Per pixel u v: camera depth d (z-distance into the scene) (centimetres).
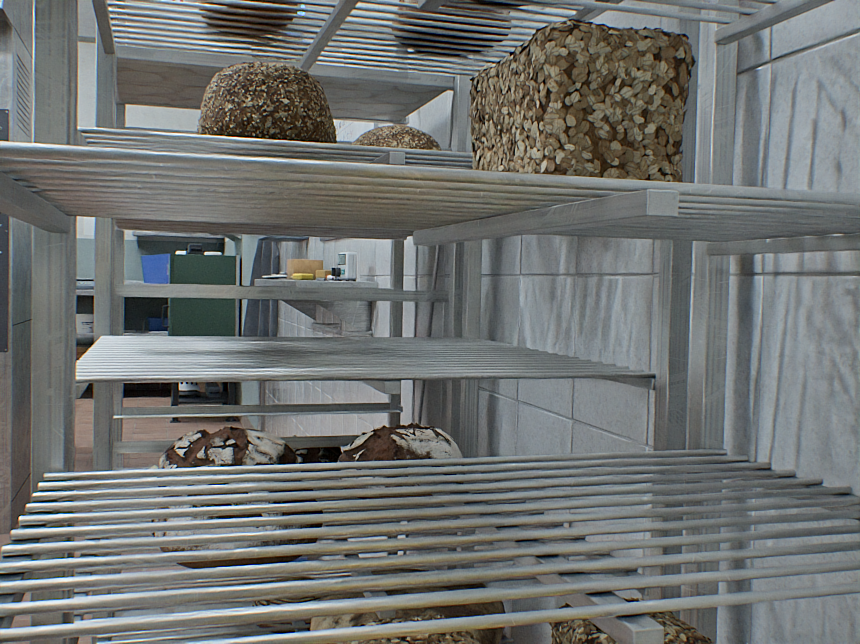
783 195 44.2
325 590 45.0
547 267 135.1
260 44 133.2
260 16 120.4
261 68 89.2
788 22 83.7
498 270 154.6
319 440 157.2
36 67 68.6
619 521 113.3
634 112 53.2
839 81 77.4
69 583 44.5
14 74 343.8
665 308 93.3
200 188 45.6
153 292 148.1
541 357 113.7
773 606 84.9
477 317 154.0
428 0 74.3
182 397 652.1
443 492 67.0
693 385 88.3
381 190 45.0
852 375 75.6
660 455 83.0
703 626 87.8
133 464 480.9
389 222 68.2
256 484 66.2
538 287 138.3
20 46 357.7
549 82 52.4
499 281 154.1
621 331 113.4
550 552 52.0
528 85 54.6
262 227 167.6
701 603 43.8
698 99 97.6
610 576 115.4
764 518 59.9
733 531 90.9
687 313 93.1
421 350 122.3
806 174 81.2
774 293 85.3
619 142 53.2
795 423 82.3
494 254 156.5
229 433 124.4
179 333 619.4
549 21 118.7
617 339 114.3
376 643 62.4
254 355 106.6
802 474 81.3
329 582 45.2
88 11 454.0
